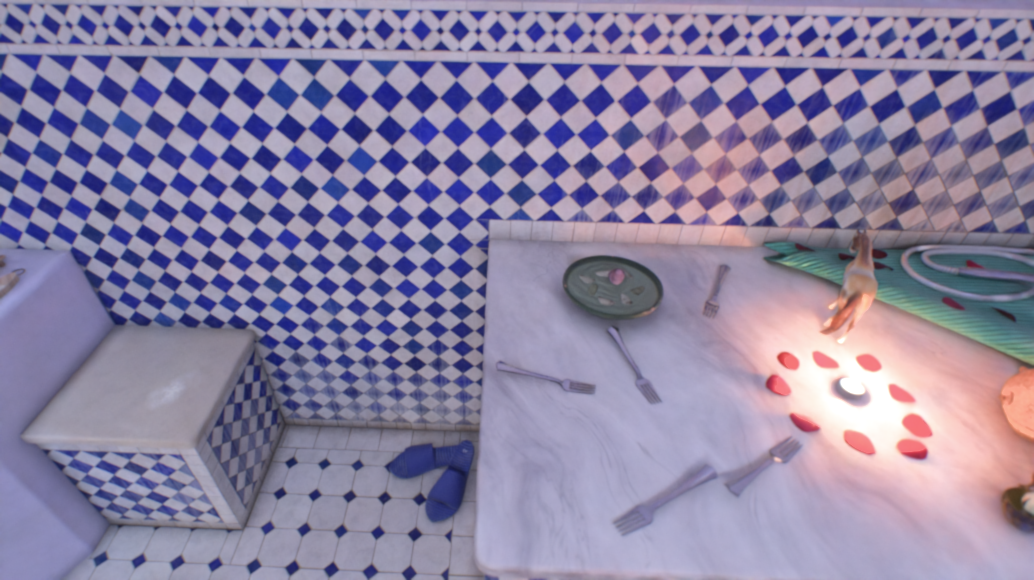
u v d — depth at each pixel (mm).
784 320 1040
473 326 1453
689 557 679
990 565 673
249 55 1013
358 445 1722
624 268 1108
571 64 1000
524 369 933
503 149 1116
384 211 1226
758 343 988
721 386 905
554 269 1168
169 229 1285
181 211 1250
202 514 1453
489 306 1068
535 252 1220
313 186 1192
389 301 1407
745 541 696
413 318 1443
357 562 1432
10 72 1054
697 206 1184
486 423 842
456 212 1220
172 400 1295
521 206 1204
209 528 1511
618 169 1134
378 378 1611
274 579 1396
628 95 1033
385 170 1158
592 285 1063
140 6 965
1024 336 950
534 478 766
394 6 948
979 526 714
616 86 1022
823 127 1057
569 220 1222
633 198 1178
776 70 991
